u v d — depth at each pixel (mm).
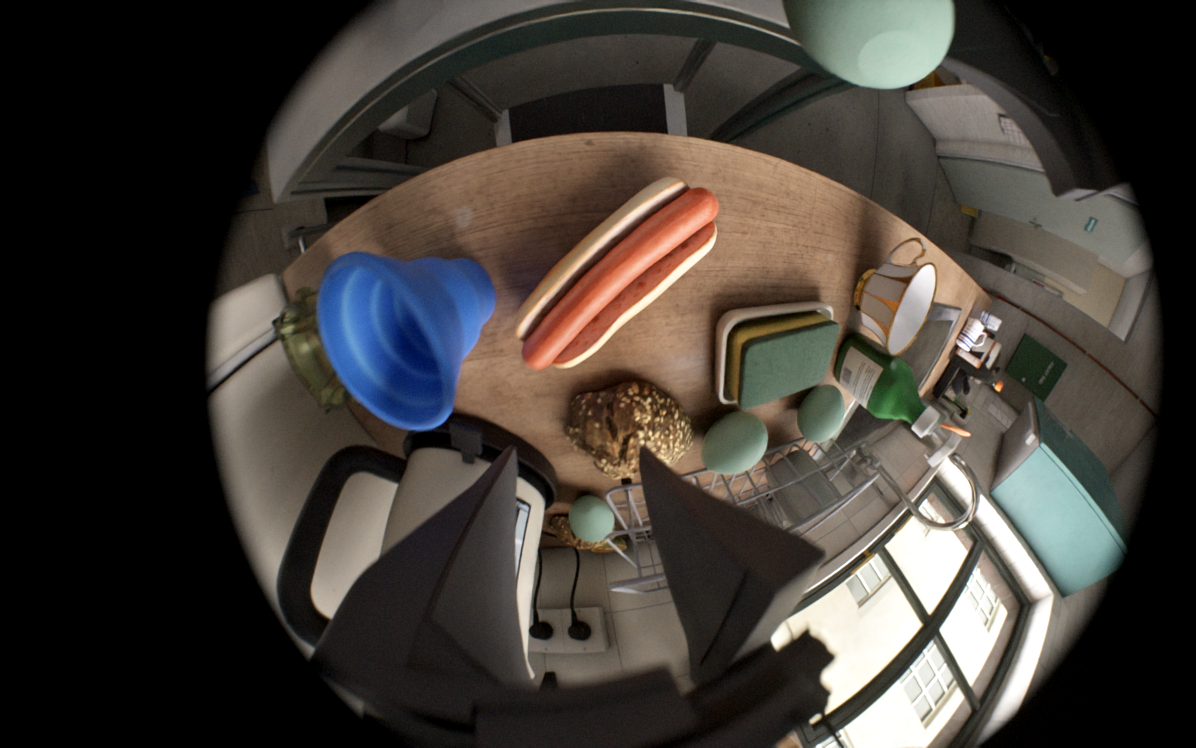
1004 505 239
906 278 126
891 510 397
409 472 89
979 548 241
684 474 238
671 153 96
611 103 399
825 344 164
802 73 133
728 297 158
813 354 166
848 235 153
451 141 369
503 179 76
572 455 203
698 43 241
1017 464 242
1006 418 586
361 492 75
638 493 281
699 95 571
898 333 183
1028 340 500
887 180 941
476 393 136
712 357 184
